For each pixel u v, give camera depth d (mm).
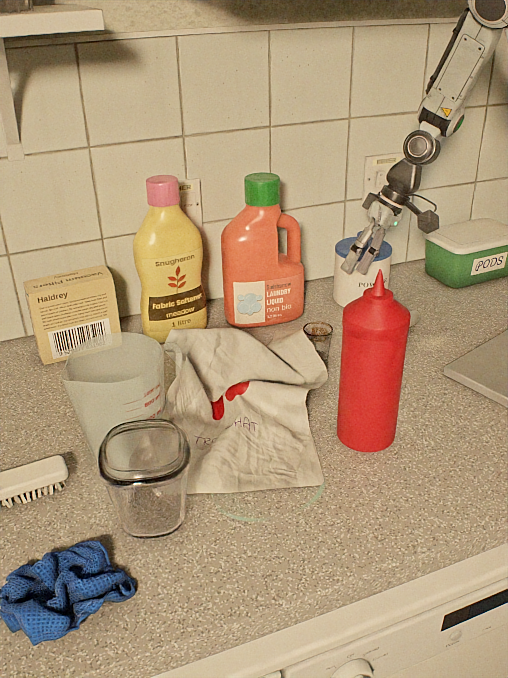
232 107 1033
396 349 743
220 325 1111
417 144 913
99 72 932
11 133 914
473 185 1297
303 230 1196
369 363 748
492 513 722
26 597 628
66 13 691
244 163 1088
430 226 907
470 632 766
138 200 1049
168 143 1023
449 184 1272
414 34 1090
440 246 1205
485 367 952
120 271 1098
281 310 1095
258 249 1026
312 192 1165
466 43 776
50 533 709
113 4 898
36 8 788
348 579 649
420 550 679
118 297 1119
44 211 1000
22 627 577
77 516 731
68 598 617
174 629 603
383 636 689
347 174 1175
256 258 1033
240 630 617
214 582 649
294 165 1125
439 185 1264
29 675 562
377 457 809
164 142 1019
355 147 1153
